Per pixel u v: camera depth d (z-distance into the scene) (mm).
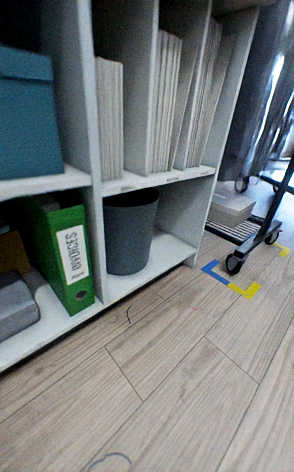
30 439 412
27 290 503
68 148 414
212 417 464
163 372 540
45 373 517
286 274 946
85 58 286
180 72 498
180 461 401
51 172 354
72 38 286
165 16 492
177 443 423
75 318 532
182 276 880
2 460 385
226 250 1089
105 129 400
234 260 864
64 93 353
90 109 320
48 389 488
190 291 805
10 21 428
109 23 433
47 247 458
